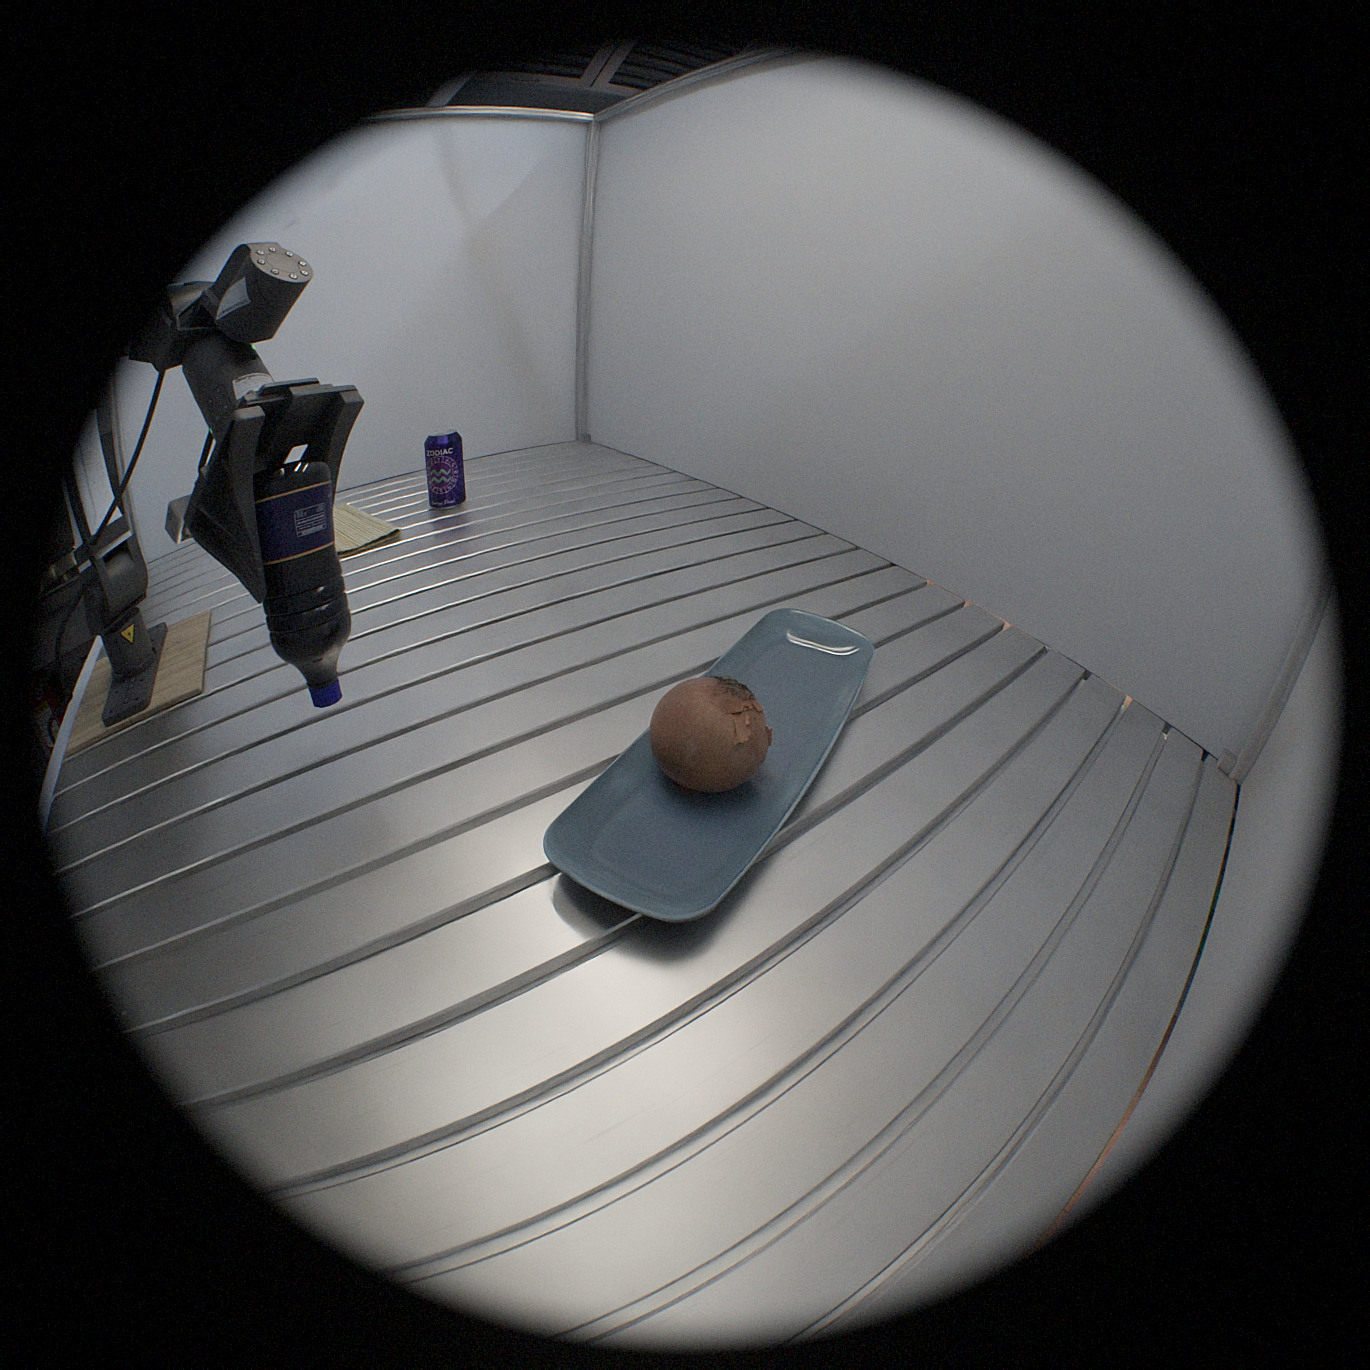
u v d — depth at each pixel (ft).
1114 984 0.872
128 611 1.331
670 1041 0.819
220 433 0.819
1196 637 1.397
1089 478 1.564
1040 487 1.738
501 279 3.030
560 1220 0.573
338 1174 0.548
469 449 3.602
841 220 1.841
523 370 3.518
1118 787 1.310
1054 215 1.160
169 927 0.794
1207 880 1.010
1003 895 1.051
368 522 2.559
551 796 1.245
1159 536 1.415
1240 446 1.031
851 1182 0.609
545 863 1.099
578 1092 0.733
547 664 1.650
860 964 0.940
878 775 1.383
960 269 1.579
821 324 2.194
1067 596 1.797
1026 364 1.574
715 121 1.967
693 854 1.123
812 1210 0.585
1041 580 1.868
